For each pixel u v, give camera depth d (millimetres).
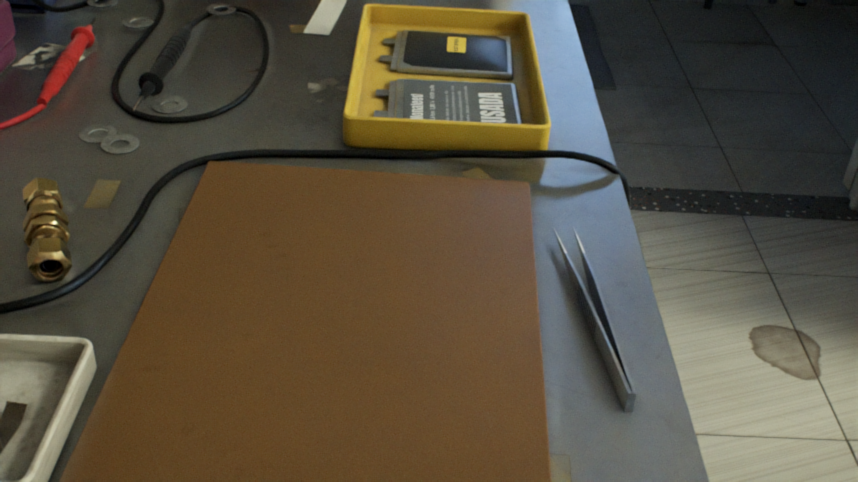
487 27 666
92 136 529
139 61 611
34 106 554
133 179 494
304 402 362
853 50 2899
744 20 3057
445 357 387
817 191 2192
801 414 1588
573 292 435
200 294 412
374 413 359
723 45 2876
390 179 498
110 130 534
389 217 469
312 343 389
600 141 554
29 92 568
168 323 395
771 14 3114
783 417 1580
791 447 1526
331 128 550
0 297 411
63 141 523
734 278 1897
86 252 441
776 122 2471
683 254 1955
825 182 2228
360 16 692
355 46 600
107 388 362
